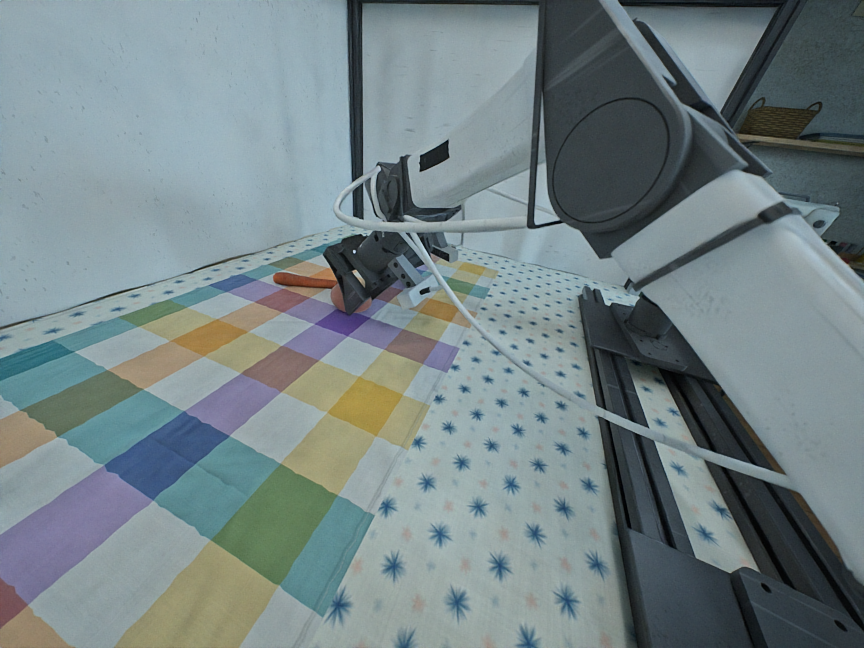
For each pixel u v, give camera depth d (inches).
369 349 17.86
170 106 19.49
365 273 17.30
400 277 17.39
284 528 9.43
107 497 9.55
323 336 18.40
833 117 56.80
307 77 28.43
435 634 7.85
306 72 28.16
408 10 29.39
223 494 10.05
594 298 26.24
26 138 14.61
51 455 10.43
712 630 7.29
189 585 8.03
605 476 12.54
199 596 7.87
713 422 14.07
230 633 7.38
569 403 16.09
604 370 16.61
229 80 22.17
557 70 5.72
